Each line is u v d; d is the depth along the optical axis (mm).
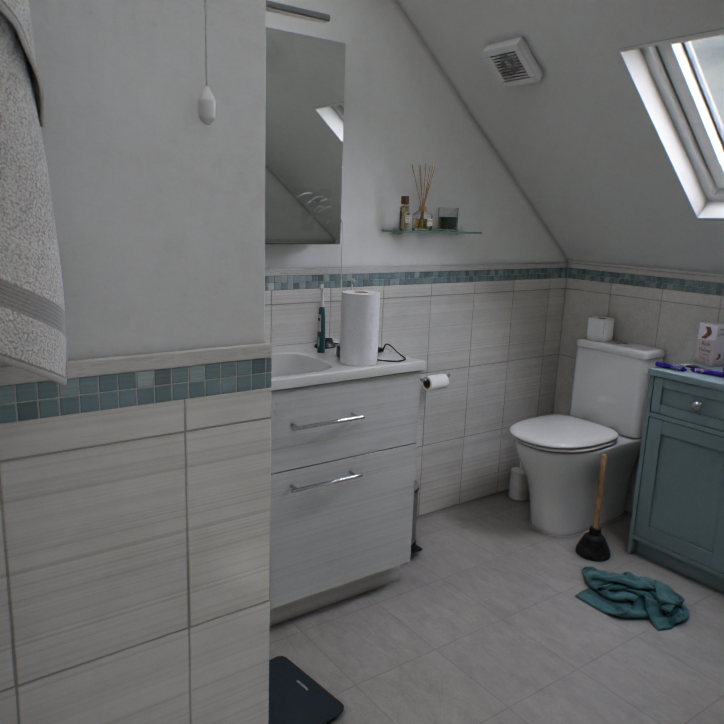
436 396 3011
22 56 727
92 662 1026
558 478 2823
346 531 2273
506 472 3395
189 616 1110
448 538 2890
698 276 2833
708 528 2544
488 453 3289
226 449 1086
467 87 2685
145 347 985
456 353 3030
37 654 975
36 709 990
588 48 2182
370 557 2361
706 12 1853
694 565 2593
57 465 939
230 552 1129
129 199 932
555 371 3464
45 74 845
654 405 2661
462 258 2948
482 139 2880
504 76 2450
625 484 3094
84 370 932
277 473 2068
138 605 1051
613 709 1921
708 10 1845
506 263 3113
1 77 706
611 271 3159
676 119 2332
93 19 864
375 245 2666
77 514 968
